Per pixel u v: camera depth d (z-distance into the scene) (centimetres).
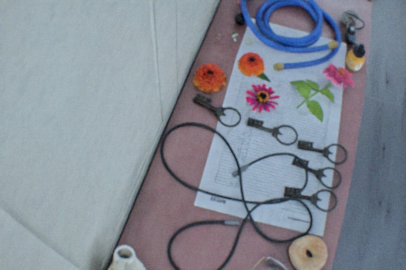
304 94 105.8
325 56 111.7
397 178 179.6
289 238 89.9
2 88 33.3
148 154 94.4
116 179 77.1
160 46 76.2
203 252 88.0
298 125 103.2
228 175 96.5
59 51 41.7
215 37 115.1
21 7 32.1
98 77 54.4
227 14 119.4
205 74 105.7
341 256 162.6
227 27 117.0
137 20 61.9
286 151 99.7
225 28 116.8
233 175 95.4
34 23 35.1
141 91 76.0
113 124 66.3
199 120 102.8
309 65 110.5
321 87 108.8
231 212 92.4
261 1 122.6
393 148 186.8
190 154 98.6
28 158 41.8
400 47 217.1
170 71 90.0
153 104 87.4
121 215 87.5
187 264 86.6
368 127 191.7
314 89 108.0
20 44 34.0
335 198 93.2
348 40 115.2
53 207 51.7
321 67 111.9
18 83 35.7
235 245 88.3
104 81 57.0
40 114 41.8
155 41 73.6
